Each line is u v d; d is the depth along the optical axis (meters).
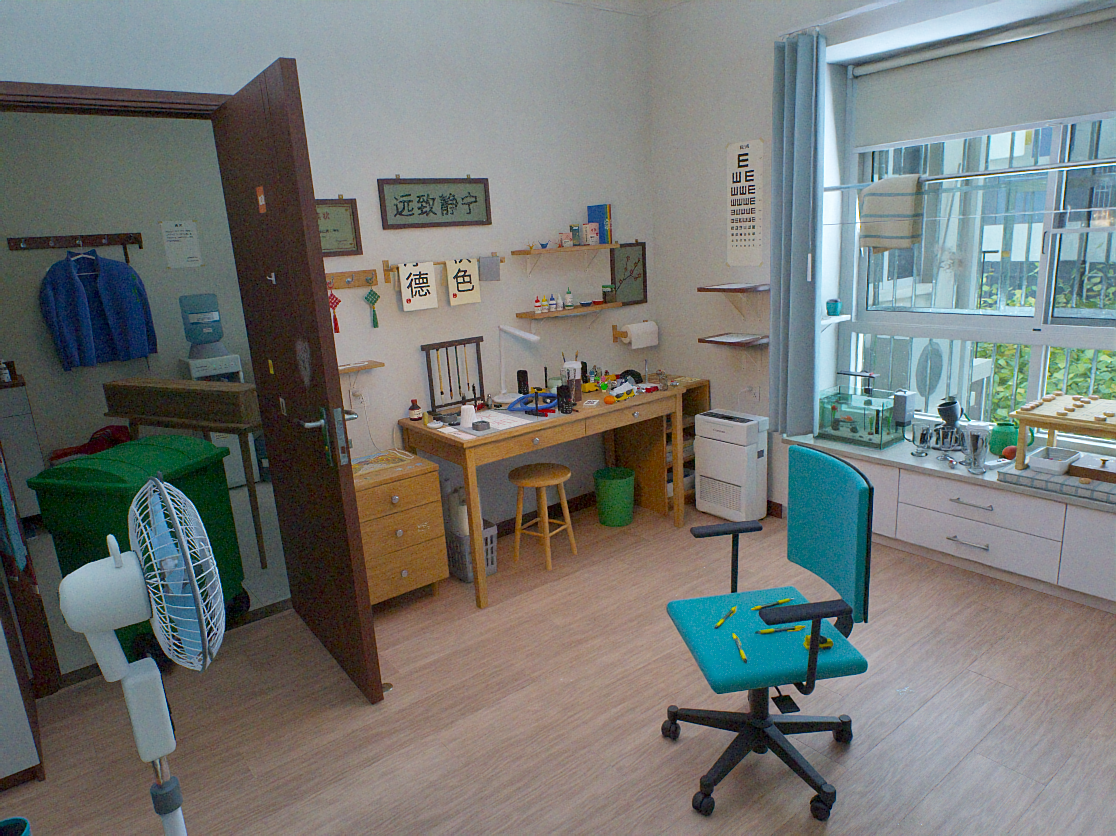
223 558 3.013
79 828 2.051
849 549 1.895
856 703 2.369
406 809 2.044
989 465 3.113
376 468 3.075
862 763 2.107
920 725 2.248
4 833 1.278
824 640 1.915
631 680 2.566
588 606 3.096
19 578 2.585
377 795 2.103
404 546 3.060
